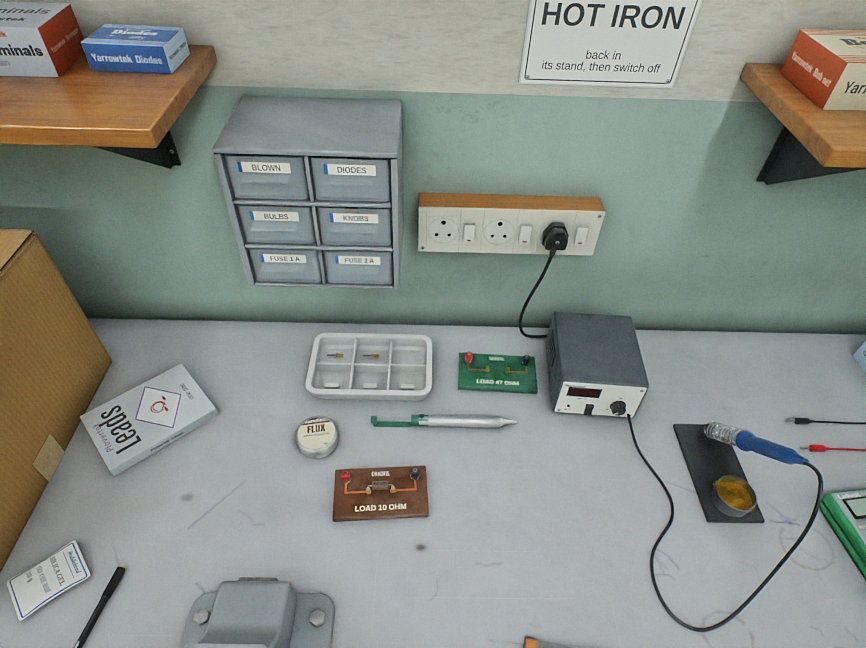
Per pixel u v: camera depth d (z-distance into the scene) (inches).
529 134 30.12
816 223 34.30
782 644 26.06
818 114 23.44
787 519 30.41
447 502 30.50
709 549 29.12
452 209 31.67
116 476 30.98
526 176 31.96
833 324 40.71
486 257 36.23
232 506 29.97
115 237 35.08
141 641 25.34
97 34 24.11
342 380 36.03
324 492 30.69
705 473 31.88
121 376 35.86
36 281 29.23
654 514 30.38
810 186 32.42
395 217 27.30
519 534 29.37
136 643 25.28
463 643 25.69
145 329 38.79
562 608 26.87
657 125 29.75
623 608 26.96
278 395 35.19
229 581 24.75
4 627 25.57
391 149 25.02
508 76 27.90
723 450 32.99
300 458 32.12
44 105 21.87
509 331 39.73
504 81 28.08
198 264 36.66
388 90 28.41
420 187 32.48
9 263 27.45
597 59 27.21
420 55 27.18
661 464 32.56
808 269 36.95
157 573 27.44
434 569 27.98
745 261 36.46
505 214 31.91
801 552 29.15
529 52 26.97
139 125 20.97
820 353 39.15
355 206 26.85
